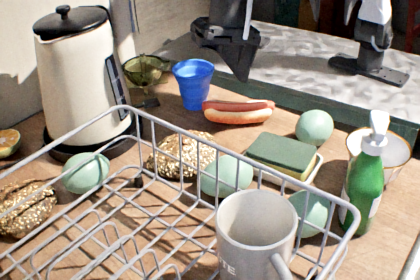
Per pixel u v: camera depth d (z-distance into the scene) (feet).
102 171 1.929
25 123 2.515
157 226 1.796
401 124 2.663
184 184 2.016
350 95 2.887
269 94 3.129
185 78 2.373
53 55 1.852
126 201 1.820
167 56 3.497
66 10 1.869
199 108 2.558
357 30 2.914
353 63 3.240
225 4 1.965
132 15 6.184
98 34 1.916
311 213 1.597
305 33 3.861
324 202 1.651
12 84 2.437
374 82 3.043
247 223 1.497
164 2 6.902
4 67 2.350
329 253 1.641
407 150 1.874
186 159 2.004
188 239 1.652
